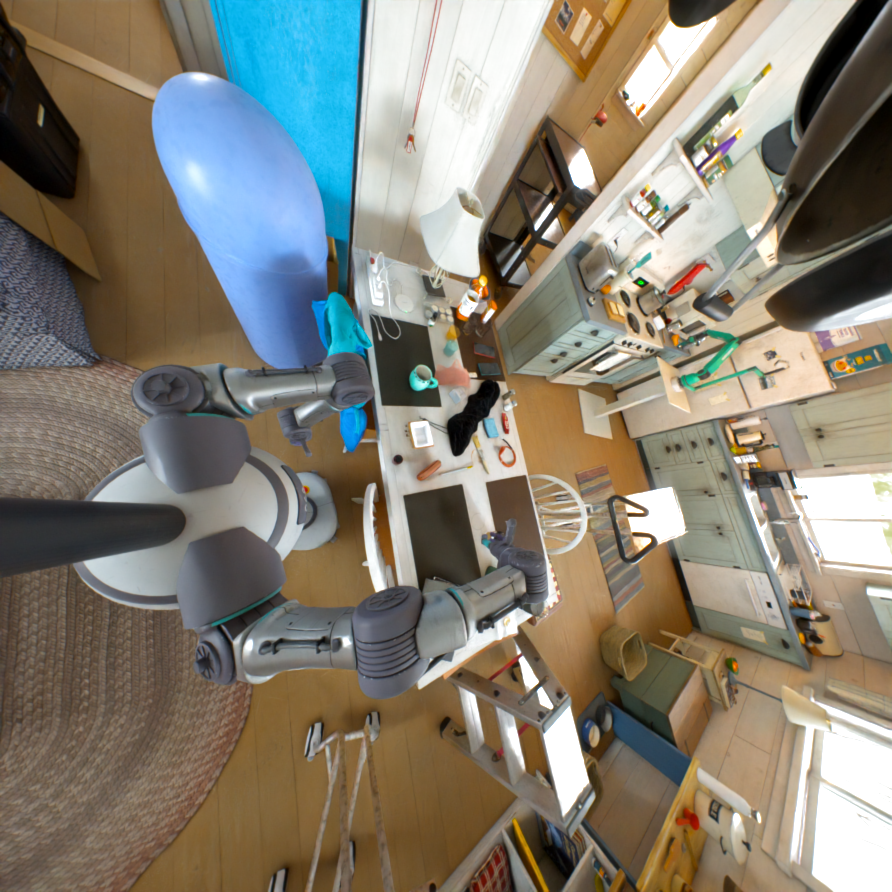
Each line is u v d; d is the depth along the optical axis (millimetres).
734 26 2691
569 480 2614
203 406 330
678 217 1613
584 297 1745
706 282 2466
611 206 1533
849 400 2188
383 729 1332
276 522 352
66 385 1052
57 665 892
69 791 850
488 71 937
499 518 1129
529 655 1362
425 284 1206
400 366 1051
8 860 775
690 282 2256
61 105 1258
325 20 782
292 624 281
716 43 2782
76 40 1351
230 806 1019
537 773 1688
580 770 1036
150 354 1211
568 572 2296
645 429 3251
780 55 1043
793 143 326
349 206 1275
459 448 1084
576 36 1534
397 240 1486
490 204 2384
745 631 2729
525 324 2240
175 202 1409
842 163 199
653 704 1961
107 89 1371
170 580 282
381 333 1042
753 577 2622
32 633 883
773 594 2512
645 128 3397
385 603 264
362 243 1464
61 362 1041
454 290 1329
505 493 1180
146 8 1572
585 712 2022
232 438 342
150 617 1022
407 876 1244
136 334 1202
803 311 243
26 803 808
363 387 432
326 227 1349
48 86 1250
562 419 2802
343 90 919
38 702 859
